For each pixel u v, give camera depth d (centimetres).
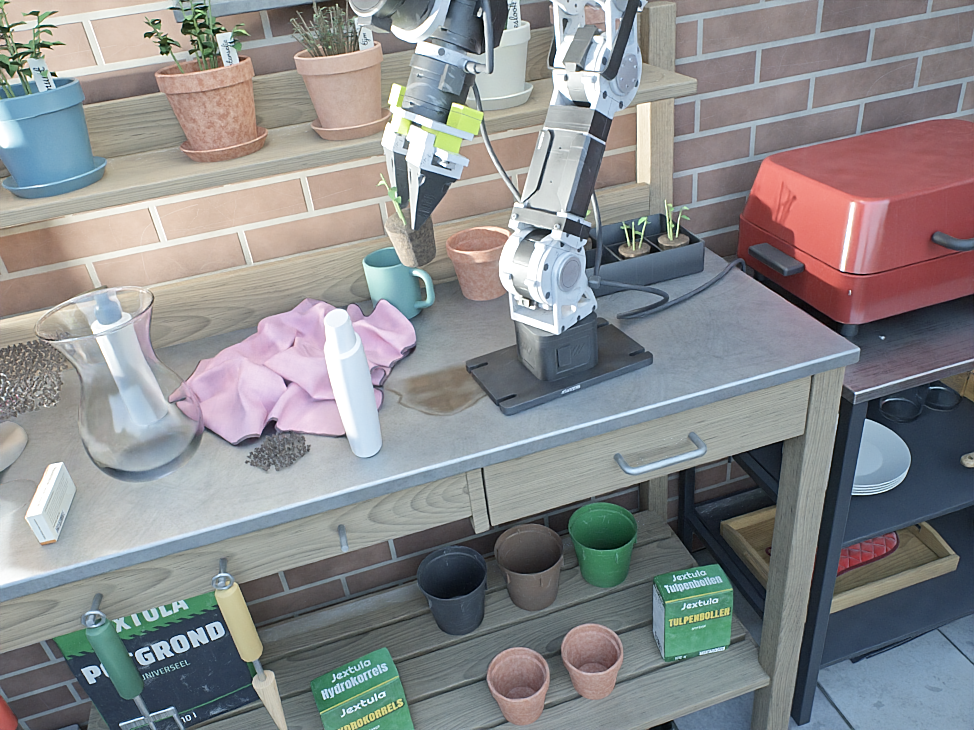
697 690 125.8
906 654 151.1
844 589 145.8
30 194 89.1
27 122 84.9
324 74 91.7
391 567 155.4
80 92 89.4
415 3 62.2
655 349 97.9
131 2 96.9
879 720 140.3
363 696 112.9
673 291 111.0
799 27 124.7
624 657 132.7
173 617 118.4
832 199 107.3
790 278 118.3
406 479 82.4
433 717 127.0
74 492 85.6
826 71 129.9
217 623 122.2
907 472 129.9
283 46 104.3
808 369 91.9
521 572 150.5
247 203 112.8
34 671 142.2
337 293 118.5
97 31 97.3
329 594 154.1
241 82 92.2
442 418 90.2
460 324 109.8
